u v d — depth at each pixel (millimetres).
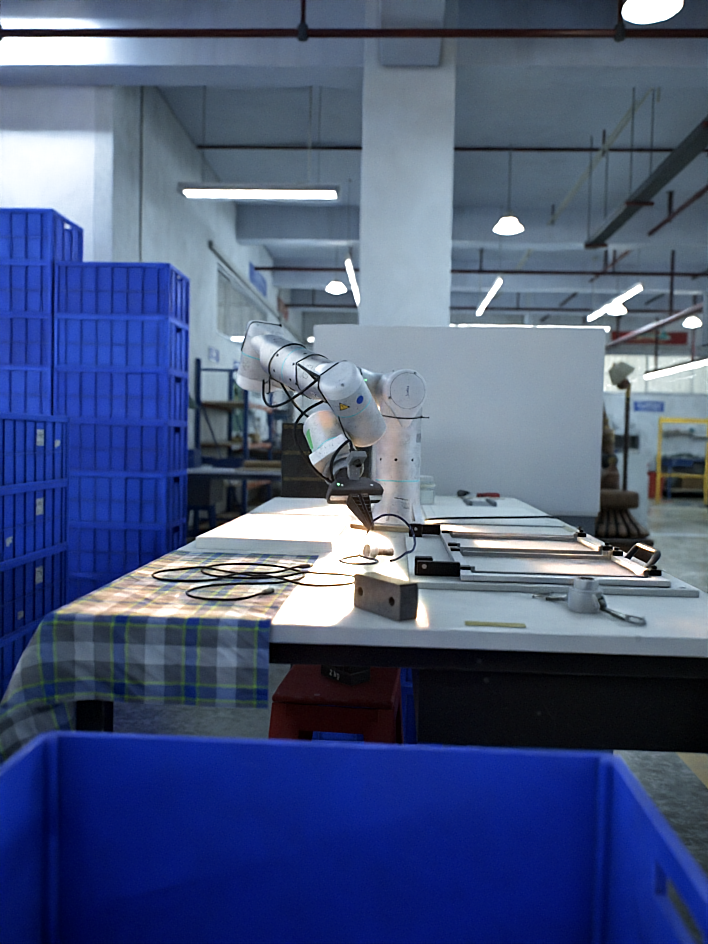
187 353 4306
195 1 4759
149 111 5806
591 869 778
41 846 787
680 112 6212
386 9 3990
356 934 791
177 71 4858
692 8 4632
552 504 3438
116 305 3942
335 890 790
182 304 4170
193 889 797
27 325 3965
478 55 4697
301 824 789
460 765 780
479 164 7486
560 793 776
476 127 6602
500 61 4692
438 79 4580
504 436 3441
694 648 995
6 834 714
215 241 7991
